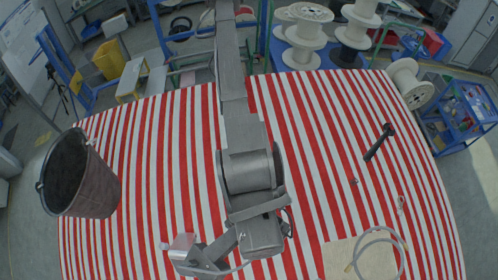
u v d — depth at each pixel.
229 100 0.269
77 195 0.382
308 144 0.806
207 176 0.720
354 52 1.964
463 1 1.785
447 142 1.865
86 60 1.746
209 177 0.719
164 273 0.563
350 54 1.994
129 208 0.636
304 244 0.654
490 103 1.385
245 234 0.253
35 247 0.997
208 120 0.814
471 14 1.776
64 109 1.784
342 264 0.630
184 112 0.822
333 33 2.259
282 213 0.692
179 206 0.666
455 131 1.511
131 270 0.544
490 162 2.022
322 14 1.529
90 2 1.837
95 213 0.511
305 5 1.580
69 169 0.522
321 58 2.124
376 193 0.747
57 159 0.456
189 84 1.848
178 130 0.785
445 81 1.899
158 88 1.727
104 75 1.883
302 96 0.903
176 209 0.660
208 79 1.888
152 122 0.791
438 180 0.796
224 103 0.267
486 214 1.682
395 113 0.924
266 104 0.868
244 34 2.449
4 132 1.428
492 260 1.429
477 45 2.267
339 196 0.732
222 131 0.798
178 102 0.842
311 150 0.797
